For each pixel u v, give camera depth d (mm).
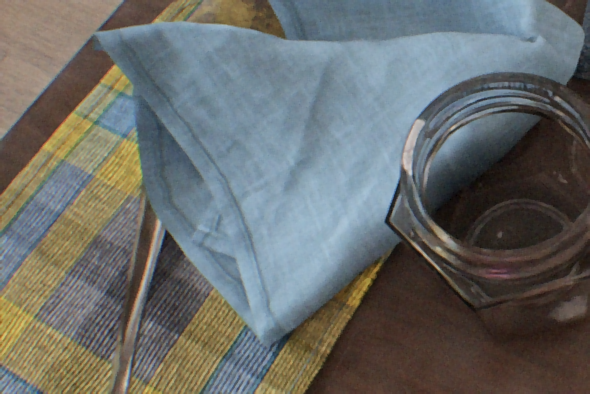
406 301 254
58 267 255
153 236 255
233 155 261
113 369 229
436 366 244
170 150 267
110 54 247
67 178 271
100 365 239
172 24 253
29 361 239
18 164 277
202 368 240
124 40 249
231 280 252
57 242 259
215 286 251
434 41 257
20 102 1105
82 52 302
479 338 248
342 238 242
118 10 312
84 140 279
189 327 246
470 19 286
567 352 246
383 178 249
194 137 260
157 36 251
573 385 241
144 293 243
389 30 286
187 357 241
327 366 243
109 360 240
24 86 1119
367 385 241
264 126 258
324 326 247
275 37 263
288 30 273
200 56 251
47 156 275
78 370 238
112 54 247
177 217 261
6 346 242
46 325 245
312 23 279
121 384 227
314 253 244
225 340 244
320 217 250
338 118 257
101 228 262
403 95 255
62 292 251
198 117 257
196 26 253
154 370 239
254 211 259
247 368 240
